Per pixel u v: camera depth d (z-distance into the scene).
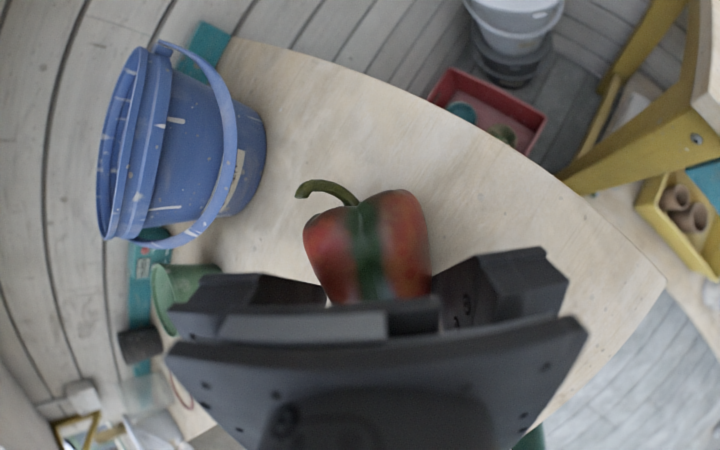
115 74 0.204
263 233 0.259
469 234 0.172
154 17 0.197
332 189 0.149
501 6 0.415
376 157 0.201
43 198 0.186
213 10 0.256
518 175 0.156
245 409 0.052
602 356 0.127
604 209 0.581
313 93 0.227
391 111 0.194
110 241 0.328
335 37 0.463
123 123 0.201
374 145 0.201
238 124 0.214
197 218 0.227
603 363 0.126
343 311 0.058
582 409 0.721
